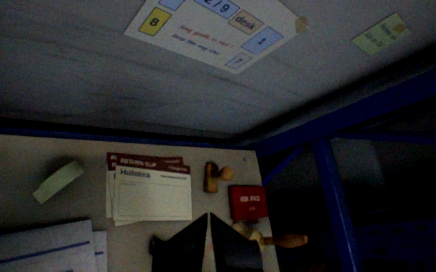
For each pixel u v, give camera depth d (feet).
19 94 1.215
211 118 2.043
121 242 1.160
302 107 2.139
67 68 1.098
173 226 1.377
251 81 1.541
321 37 1.196
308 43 1.233
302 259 2.432
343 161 3.767
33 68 1.047
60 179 0.929
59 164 1.095
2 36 0.839
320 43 1.246
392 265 2.131
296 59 1.367
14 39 0.865
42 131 1.141
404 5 1.034
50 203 1.016
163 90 1.468
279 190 4.631
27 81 1.126
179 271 0.376
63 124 1.664
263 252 1.769
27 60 0.989
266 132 2.719
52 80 1.161
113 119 1.736
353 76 1.688
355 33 1.198
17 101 1.274
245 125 2.364
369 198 3.417
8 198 0.920
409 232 1.596
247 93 1.699
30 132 1.104
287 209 4.455
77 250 0.978
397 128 3.221
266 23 1.038
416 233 1.563
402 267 2.304
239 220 1.724
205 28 1.013
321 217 4.666
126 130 1.982
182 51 1.136
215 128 2.304
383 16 1.093
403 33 1.241
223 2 0.891
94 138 1.308
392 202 3.762
